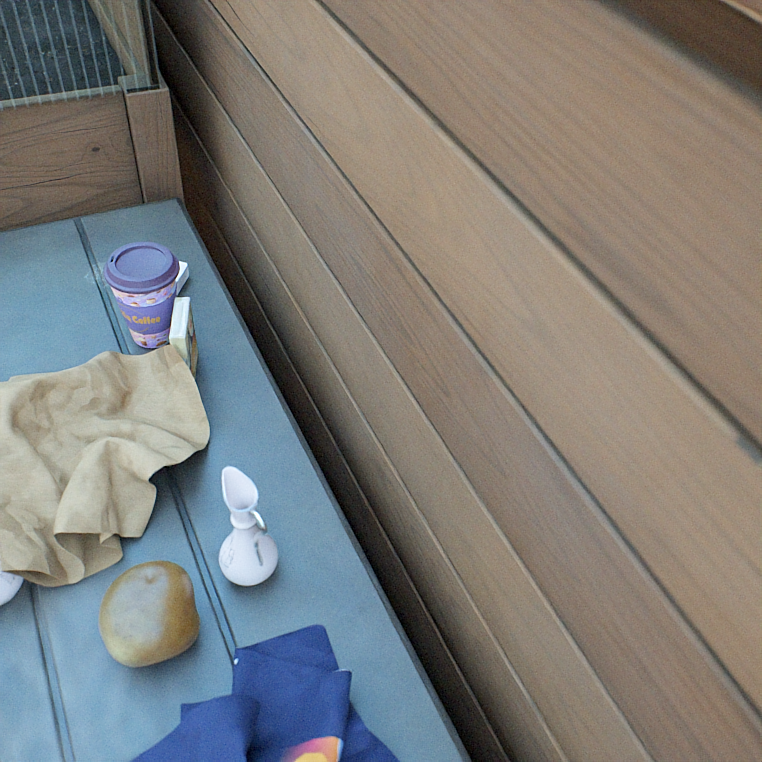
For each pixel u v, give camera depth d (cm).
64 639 69.1
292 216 96.8
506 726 78.9
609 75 39.9
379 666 69.8
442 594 85.2
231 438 86.0
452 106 54.8
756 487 38.7
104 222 110.6
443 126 58.0
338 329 92.3
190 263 106.0
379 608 73.6
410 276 69.2
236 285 138.5
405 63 59.2
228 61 102.8
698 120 35.6
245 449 85.1
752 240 34.7
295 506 80.6
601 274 45.0
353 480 104.9
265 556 71.3
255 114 98.4
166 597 65.2
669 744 52.3
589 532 53.9
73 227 109.2
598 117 41.6
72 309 97.9
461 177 56.3
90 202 116.8
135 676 67.4
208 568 75.1
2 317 95.9
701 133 35.6
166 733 64.4
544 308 51.3
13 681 66.2
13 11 130.3
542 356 53.2
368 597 74.3
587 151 43.1
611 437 48.6
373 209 72.7
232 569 71.0
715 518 42.0
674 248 39.2
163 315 90.6
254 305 129.8
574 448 52.8
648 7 45.5
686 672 48.2
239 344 96.1
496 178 53.7
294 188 92.4
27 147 106.8
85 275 102.5
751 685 43.2
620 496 49.5
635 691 54.3
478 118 52.2
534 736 73.0
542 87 45.1
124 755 63.0
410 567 92.9
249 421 87.9
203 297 101.5
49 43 123.7
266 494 81.4
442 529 79.6
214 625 71.1
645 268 41.5
